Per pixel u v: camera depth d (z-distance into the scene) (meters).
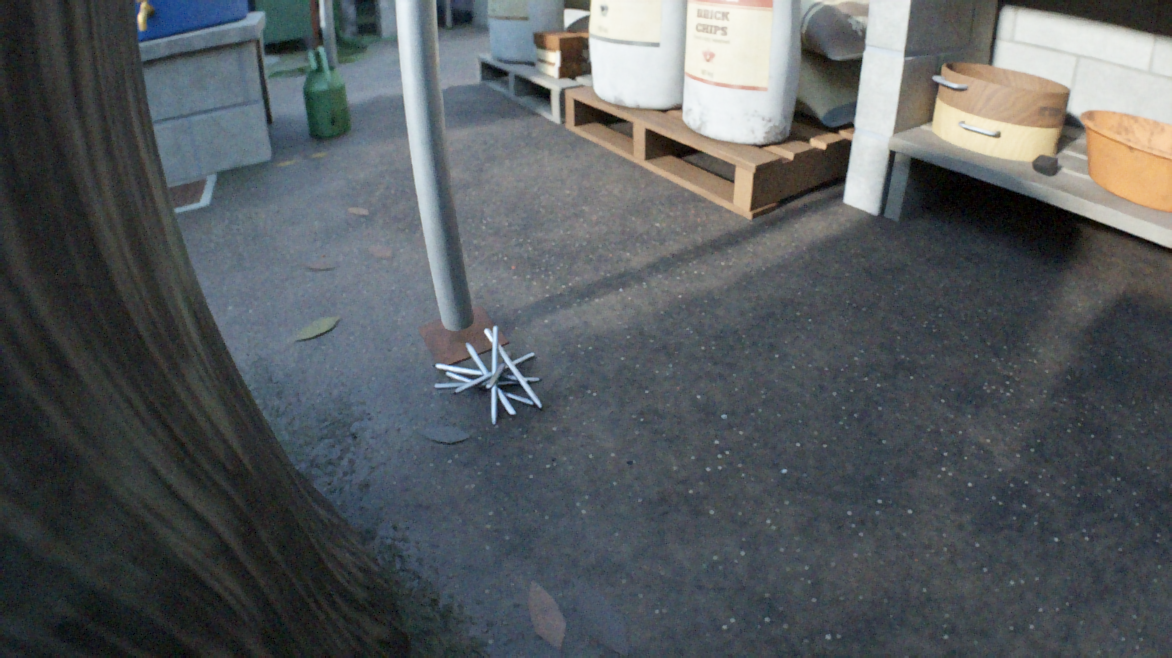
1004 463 0.527
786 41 1.132
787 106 1.199
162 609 0.105
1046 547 0.405
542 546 0.436
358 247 0.937
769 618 0.374
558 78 1.814
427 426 0.563
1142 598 0.304
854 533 0.460
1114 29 1.153
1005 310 0.831
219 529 0.172
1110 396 0.606
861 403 0.644
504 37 2.042
